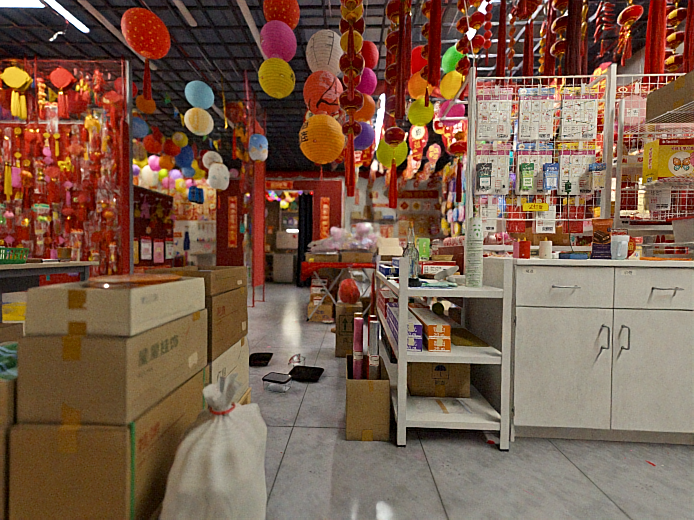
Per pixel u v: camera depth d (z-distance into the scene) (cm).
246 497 75.3
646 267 134.0
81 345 75.6
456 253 213.0
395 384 169.1
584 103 193.0
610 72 188.6
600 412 135.9
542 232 194.9
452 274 170.4
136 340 78.8
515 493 109.2
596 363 135.5
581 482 115.3
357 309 244.0
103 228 386.0
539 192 195.0
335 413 160.3
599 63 386.5
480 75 507.0
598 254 146.4
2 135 387.6
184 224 911.1
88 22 470.8
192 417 105.3
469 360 131.8
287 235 888.1
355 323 150.5
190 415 103.9
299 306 472.6
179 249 913.2
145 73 297.7
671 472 122.1
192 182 810.6
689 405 134.6
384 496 106.6
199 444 77.0
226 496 72.2
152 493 84.9
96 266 368.2
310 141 262.1
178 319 96.4
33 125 383.8
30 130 365.2
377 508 101.6
